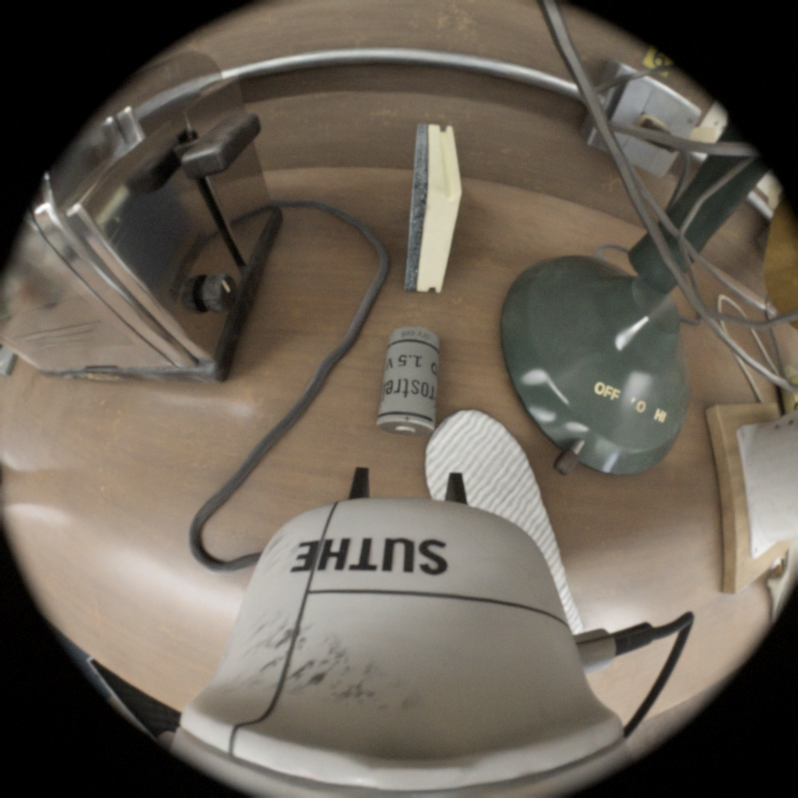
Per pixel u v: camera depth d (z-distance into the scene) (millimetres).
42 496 142
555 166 262
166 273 115
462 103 213
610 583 159
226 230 166
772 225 53
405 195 277
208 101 96
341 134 254
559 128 217
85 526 144
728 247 264
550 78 157
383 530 55
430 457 180
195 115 92
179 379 177
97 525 146
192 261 134
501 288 237
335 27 135
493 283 238
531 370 188
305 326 213
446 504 65
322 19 126
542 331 188
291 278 229
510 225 269
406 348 174
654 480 186
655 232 63
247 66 151
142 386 189
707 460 194
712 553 163
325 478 177
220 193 143
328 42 150
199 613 138
